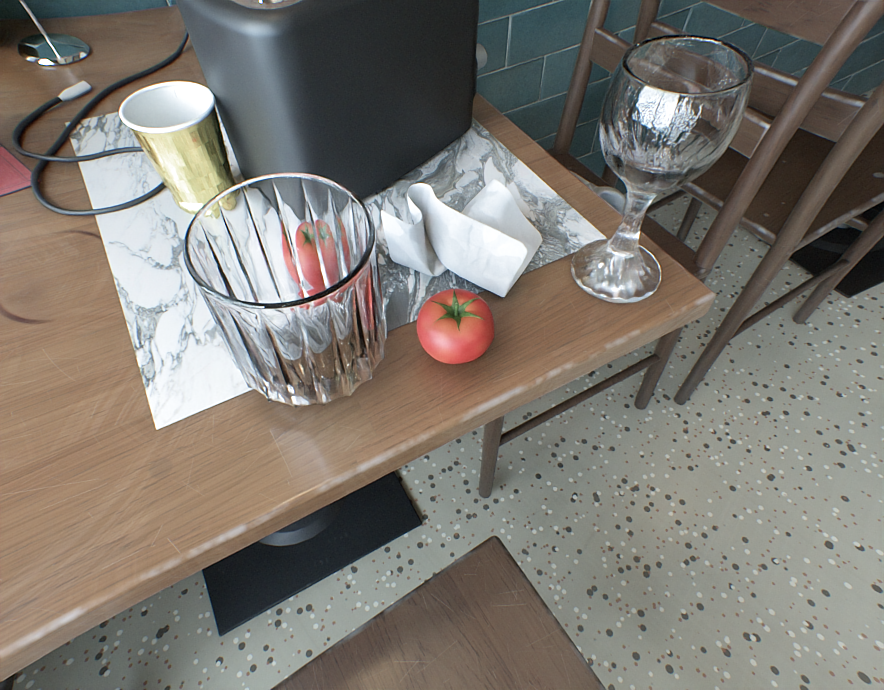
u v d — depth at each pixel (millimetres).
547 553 1077
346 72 451
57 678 987
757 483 1156
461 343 398
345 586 1049
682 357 1352
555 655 567
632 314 459
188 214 548
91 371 437
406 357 438
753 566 1058
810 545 1082
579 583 1043
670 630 995
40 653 340
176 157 489
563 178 573
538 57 1222
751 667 966
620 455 1198
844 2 659
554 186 565
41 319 470
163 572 346
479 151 603
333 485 377
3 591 343
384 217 465
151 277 496
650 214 1675
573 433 1233
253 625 1013
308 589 1048
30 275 502
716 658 971
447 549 1085
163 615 1029
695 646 981
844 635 1000
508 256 456
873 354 1347
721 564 1060
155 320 465
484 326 404
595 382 1314
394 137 530
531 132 1361
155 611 1034
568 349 439
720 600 1024
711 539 1088
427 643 576
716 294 1474
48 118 655
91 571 345
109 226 539
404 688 553
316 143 473
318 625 1010
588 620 1005
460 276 474
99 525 362
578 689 550
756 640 988
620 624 1001
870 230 1187
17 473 386
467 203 550
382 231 528
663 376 1320
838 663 978
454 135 601
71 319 470
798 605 1022
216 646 996
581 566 1061
